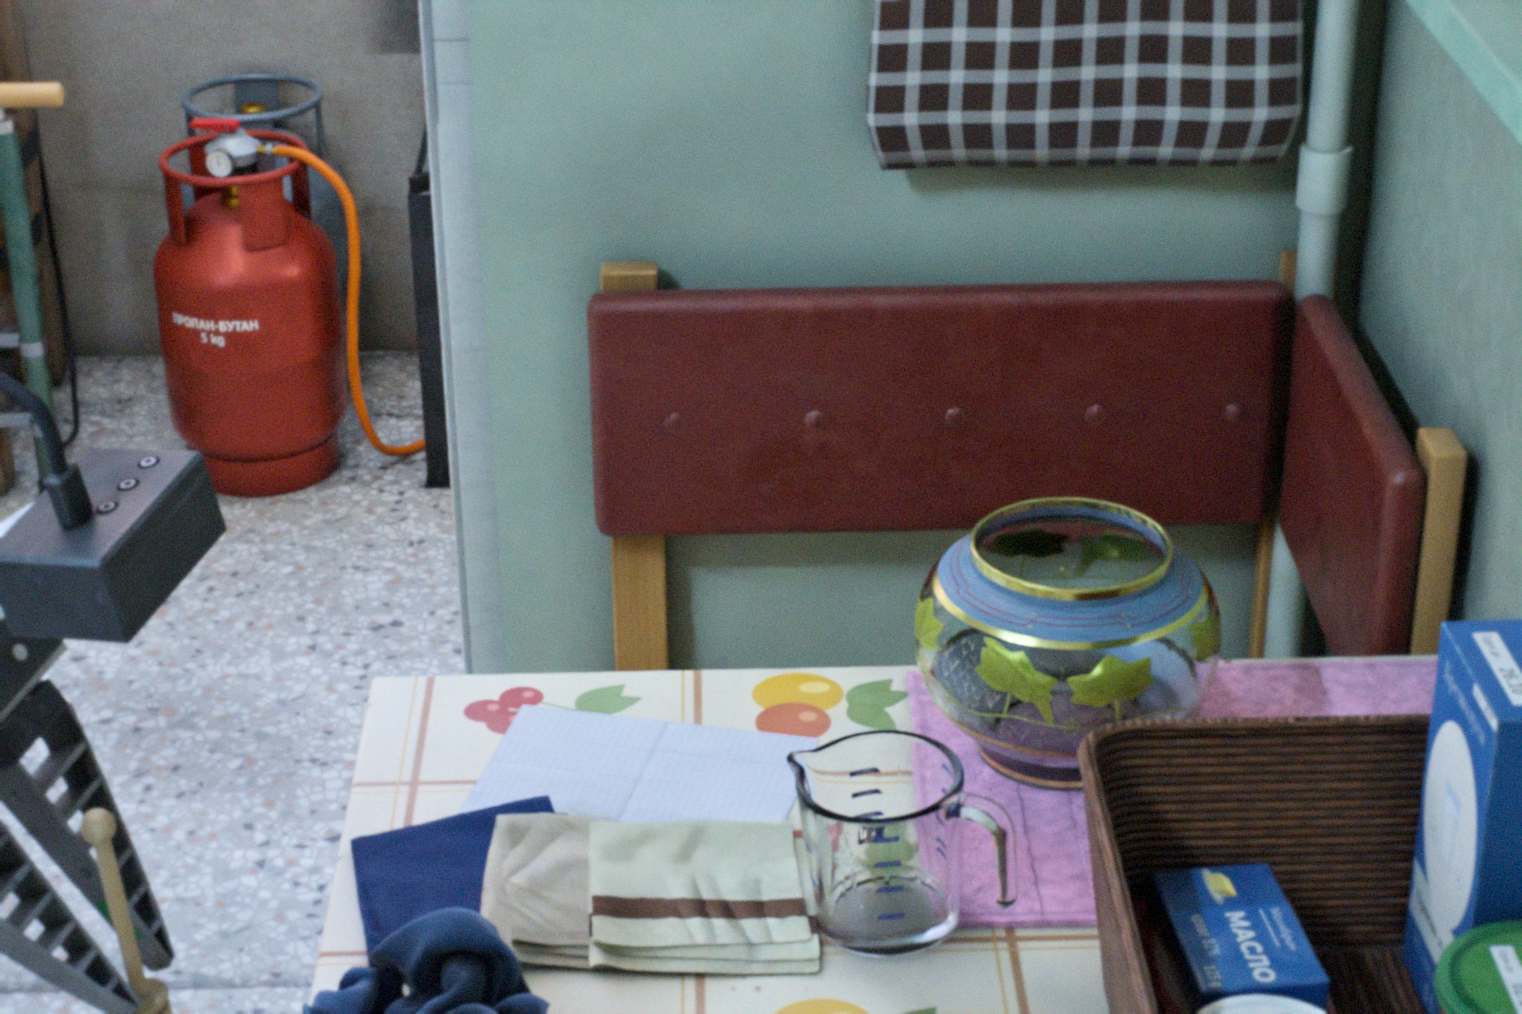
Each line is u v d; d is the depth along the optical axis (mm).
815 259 1982
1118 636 1469
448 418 2179
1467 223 1710
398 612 3278
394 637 3225
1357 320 2005
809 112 1932
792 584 2101
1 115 3308
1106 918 1290
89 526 873
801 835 1510
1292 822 1376
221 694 3113
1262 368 1961
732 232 1971
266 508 3524
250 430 3490
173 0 3724
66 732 1020
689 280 1987
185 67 3766
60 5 3723
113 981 999
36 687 1012
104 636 871
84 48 3751
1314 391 1878
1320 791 1370
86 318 3929
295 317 3449
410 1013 1337
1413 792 1372
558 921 1420
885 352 1948
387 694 1647
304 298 3449
